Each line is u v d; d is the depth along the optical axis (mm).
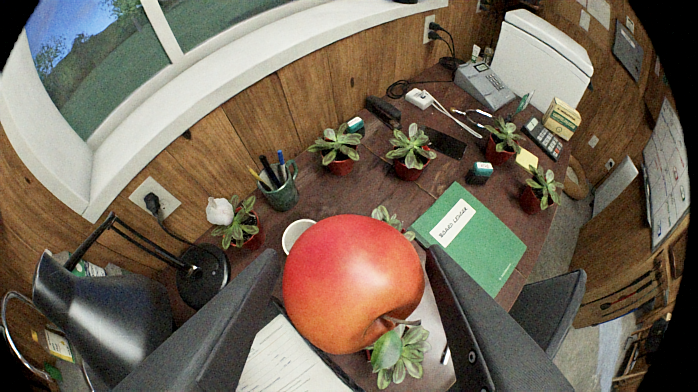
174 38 381
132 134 354
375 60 614
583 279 250
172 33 368
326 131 523
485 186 533
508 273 409
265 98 468
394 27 560
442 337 387
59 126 224
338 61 530
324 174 607
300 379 372
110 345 88
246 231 458
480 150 588
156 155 359
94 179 316
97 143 376
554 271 994
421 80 771
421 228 490
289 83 483
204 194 512
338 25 445
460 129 634
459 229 476
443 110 680
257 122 496
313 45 445
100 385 239
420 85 756
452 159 584
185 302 463
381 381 298
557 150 533
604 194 900
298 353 399
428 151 494
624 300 339
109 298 110
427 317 412
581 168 1178
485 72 691
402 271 75
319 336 72
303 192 588
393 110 616
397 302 73
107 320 97
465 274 66
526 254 432
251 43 454
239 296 66
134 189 360
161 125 341
